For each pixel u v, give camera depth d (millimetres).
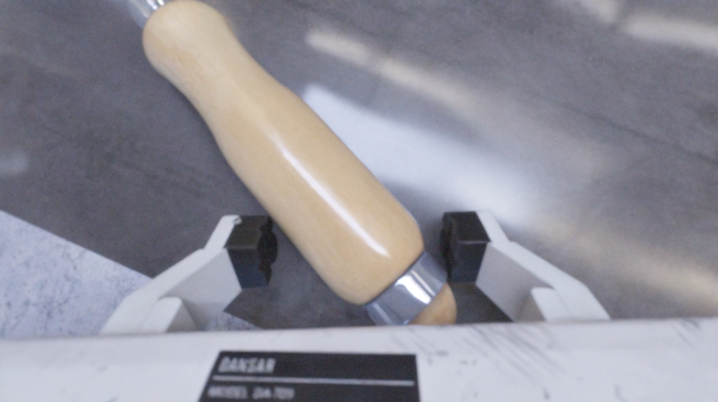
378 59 125
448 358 51
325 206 85
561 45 123
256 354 52
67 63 130
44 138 128
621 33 122
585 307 68
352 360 51
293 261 120
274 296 120
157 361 51
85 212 125
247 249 87
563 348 53
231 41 103
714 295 113
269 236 99
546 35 123
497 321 116
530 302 72
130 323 66
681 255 115
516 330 56
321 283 119
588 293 71
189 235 123
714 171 117
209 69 96
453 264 95
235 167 96
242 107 91
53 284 124
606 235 117
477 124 122
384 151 122
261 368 50
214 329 120
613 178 118
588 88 121
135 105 128
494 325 58
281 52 127
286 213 89
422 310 87
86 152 127
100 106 128
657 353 52
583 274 116
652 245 116
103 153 127
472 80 123
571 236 117
